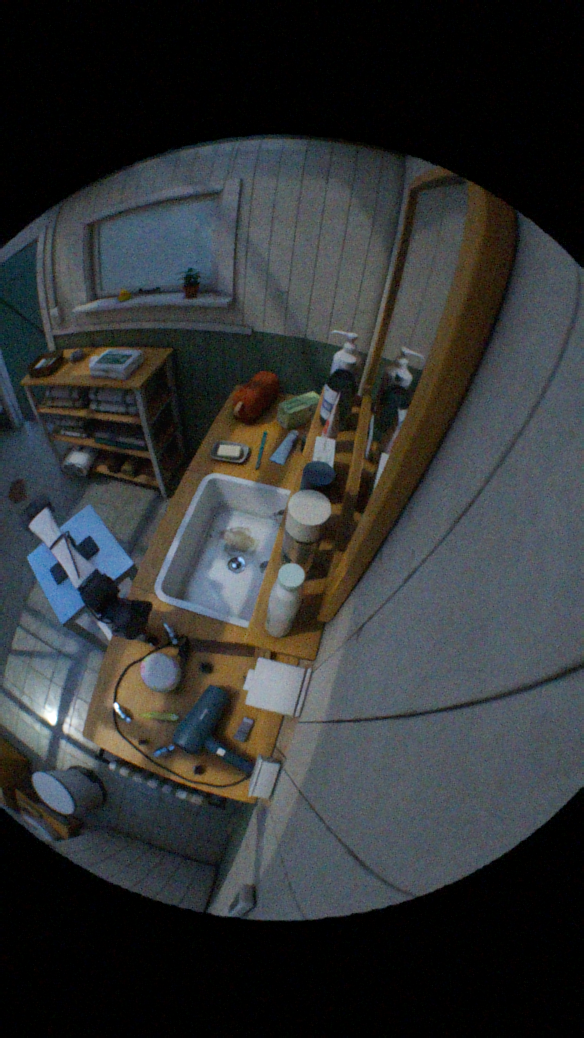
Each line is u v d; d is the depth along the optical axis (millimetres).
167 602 981
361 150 366
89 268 1144
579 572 63
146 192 700
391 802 112
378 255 967
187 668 892
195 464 1248
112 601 710
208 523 1297
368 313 1230
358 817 134
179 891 472
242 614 1139
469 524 151
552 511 84
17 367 2119
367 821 121
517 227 58
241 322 1413
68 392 1593
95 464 2153
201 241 1077
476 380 163
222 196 789
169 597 989
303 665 778
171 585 1078
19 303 1658
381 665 225
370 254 974
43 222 571
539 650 72
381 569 315
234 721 827
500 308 122
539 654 71
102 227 910
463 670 115
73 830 810
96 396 1591
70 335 1559
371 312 1222
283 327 1397
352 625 372
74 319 1450
